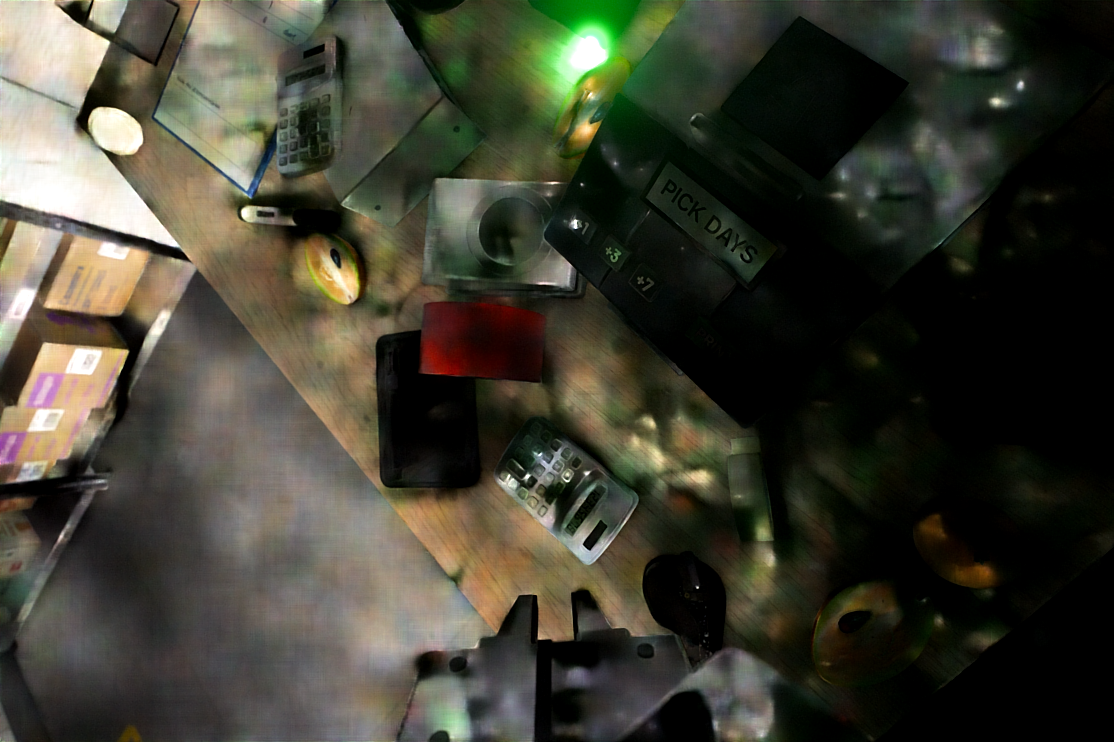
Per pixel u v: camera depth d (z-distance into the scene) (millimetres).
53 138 1334
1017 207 310
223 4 602
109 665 2164
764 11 244
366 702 1625
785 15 240
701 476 377
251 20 582
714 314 273
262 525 1835
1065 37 216
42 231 1490
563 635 415
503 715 155
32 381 1762
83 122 721
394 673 1587
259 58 574
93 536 2242
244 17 587
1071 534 295
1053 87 207
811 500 348
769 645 355
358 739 1633
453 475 443
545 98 438
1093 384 280
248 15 584
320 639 1710
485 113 461
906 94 220
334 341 522
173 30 646
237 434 1903
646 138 273
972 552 273
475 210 395
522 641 200
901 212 221
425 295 480
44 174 1368
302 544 1756
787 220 244
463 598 1500
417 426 457
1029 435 294
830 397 346
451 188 398
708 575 345
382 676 1604
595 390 411
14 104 1245
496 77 458
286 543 1786
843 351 344
